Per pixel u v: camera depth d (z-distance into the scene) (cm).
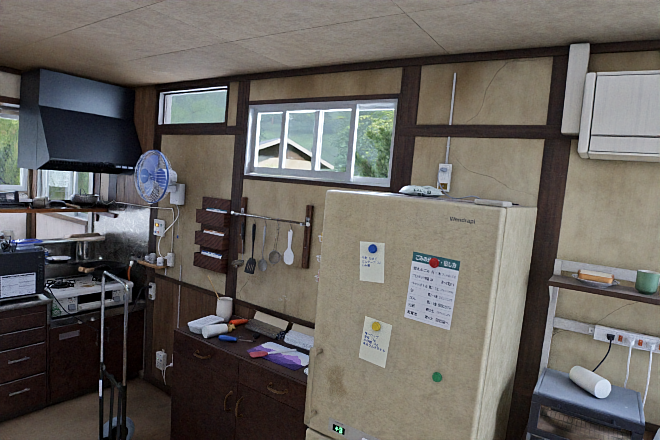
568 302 178.3
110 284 334.2
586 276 155.6
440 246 132.3
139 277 355.5
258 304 279.1
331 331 156.1
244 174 283.3
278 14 170.8
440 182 206.2
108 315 324.3
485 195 196.8
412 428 138.9
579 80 167.4
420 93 213.2
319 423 160.3
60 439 265.1
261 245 276.2
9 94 306.6
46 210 338.1
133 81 327.2
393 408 142.7
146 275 349.6
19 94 312.2
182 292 323.5
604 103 151.6
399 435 141.6
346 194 151.1
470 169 200.4
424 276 135.5
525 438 156.7
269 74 266.4
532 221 171.5
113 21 191.8
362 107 241.1
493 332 131.4
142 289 353.5
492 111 194.0
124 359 219.5
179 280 324.1
